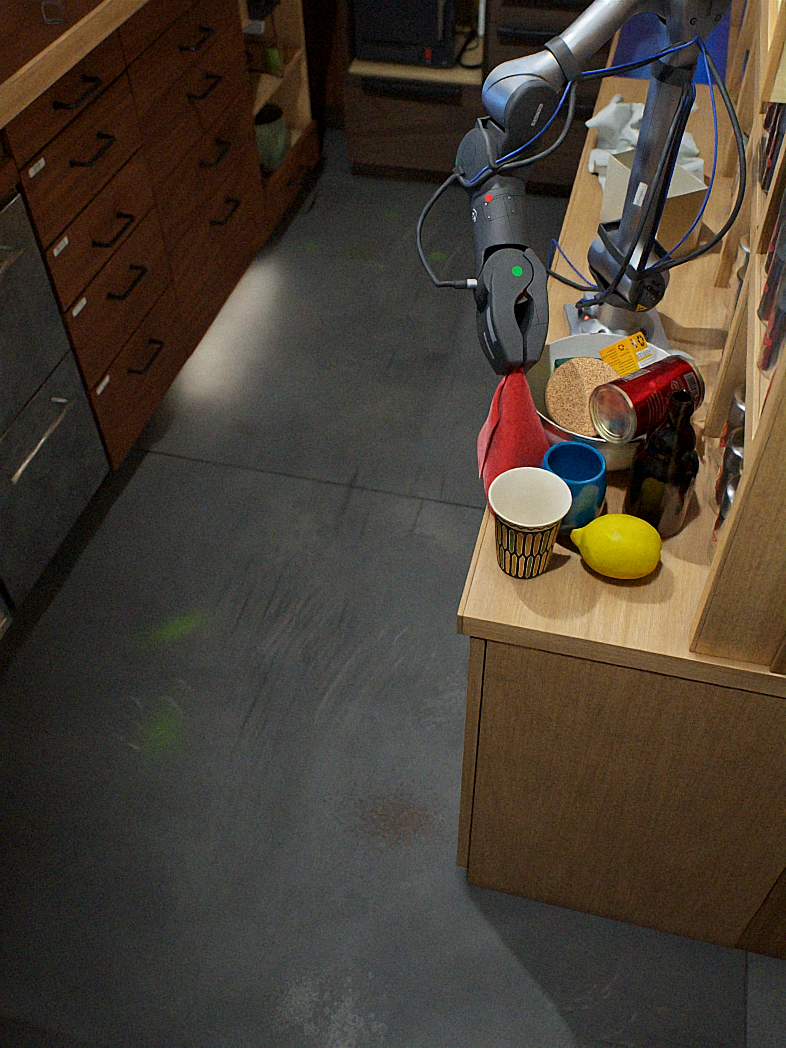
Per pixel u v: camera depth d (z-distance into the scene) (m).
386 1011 1.480
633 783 1.255
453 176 1.131
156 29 2.002
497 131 1.105
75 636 1.970
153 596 2.037
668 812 1.285
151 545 2.134
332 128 3.469
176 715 1.840
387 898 1.597
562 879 1.507
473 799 1.416
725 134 1.857
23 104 1.562
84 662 1.927
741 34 1.896
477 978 1.510
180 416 2.425
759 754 1.139
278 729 1.816
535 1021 1.467
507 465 1.158
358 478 2.264
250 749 1.789
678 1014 1.470
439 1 2.730
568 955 1.531
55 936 1.566
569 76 1.075
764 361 0.930
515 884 1.563
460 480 2.254
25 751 1.794
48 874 1.635
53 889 1.618
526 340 1.087
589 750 1.225
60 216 1.784
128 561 2.104
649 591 1.109
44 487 1.889
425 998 1.492
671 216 1.504
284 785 1.738
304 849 1.657
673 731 1.150
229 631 1.972
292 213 3.079
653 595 1.105
